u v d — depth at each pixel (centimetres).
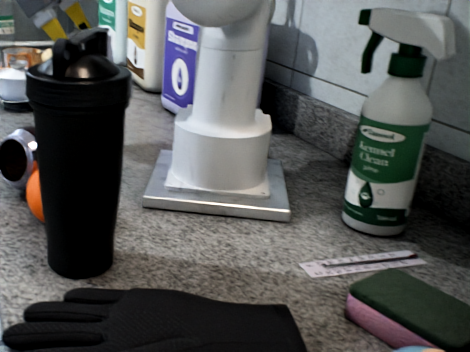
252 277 56.5
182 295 48.3
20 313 49.9
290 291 54.5
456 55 70.3
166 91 109.7
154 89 123.3
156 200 69.5
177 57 103.8
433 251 62.9
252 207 67.9
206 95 69.3
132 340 43.4
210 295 53.3
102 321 47.0
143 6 120.3
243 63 67.0
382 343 48.0
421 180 73.8
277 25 105.7
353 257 60.7
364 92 85.5
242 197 70.3
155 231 64.7
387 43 80.5
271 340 44.3
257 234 64.9
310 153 91.0
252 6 61.7
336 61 90.9
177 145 72.6
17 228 64.3
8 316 49.5
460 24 69.4
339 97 90.9
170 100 108.6
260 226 66.8
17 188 70.9
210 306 47.6
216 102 68.9
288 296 53.7
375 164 62.6
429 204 72.9
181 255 59.9
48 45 173.6
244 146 68.7
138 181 78.0
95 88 46.9
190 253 60.4
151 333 44.2
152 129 100.0
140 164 84.1
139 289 49.4
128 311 46.3
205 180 70.5
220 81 67.8
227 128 69.6
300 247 62.5
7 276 55.2
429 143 75.1
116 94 48.2
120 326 44.7
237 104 68.7
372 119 61.8
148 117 106.8
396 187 62.8
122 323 45.0
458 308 47.6
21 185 69.7
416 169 62.8
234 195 70.4
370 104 62.1
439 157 70.9
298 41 100.0
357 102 87.1
